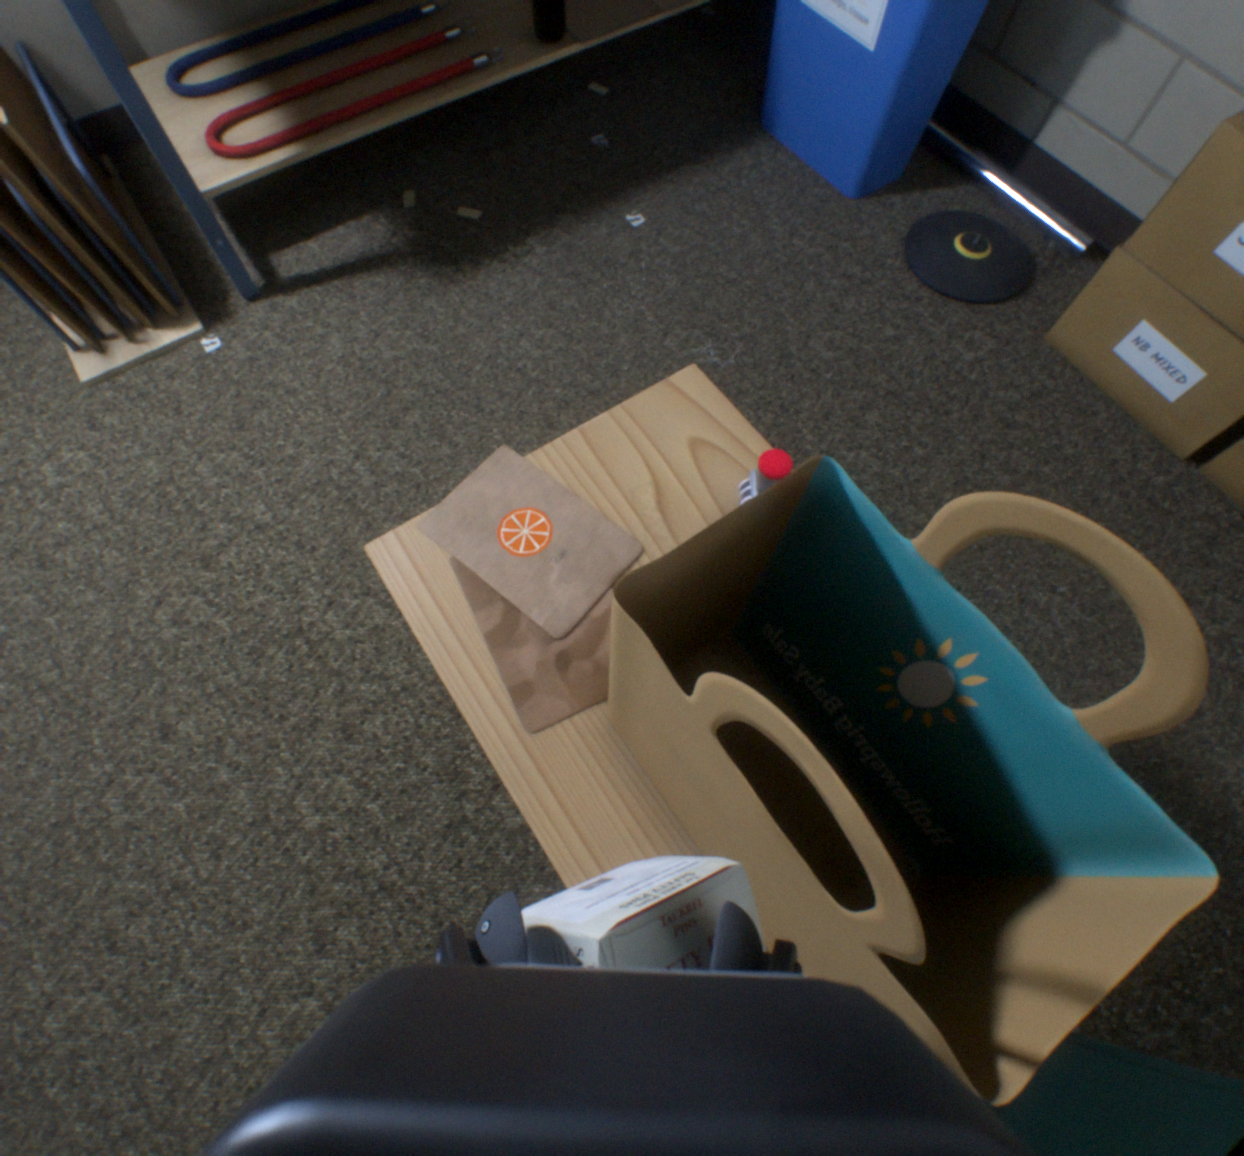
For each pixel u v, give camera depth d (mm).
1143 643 1246
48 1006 1005
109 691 1206
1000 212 1723
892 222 1705
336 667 1227
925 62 1441
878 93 1502
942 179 1774
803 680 562
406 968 58
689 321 1565
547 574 667
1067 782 341
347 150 1813
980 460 1412
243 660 1231
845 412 1461
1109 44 1444
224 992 1015
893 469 1402
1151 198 1531
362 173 1775
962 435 1438
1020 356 1527
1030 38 1568
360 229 1688
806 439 1432
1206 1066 970
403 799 1133
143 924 1053
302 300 1591
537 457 726
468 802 1132
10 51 1535
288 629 1256
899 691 441
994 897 425
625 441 734
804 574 465
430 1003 50
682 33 2042
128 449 1419
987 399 1477
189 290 1604
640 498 706
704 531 357
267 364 1512
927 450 1421
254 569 1306
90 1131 940
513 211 1715
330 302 1588
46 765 1152
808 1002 53
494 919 210
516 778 590
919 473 1398
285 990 1017
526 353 1525
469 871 1088
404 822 1118
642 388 1485
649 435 738
